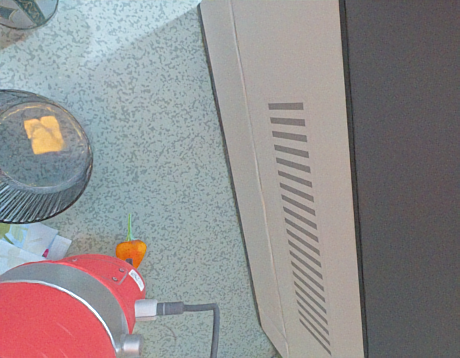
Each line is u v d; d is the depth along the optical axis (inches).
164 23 11.05
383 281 6.01
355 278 6.83
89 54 10.42
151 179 12.10
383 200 5.42
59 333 4.01
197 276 13.79
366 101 5.16
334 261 7.42
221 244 13.88
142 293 7.24
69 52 10.20
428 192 4.56
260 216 11.07
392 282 5.79
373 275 6.24
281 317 12.05
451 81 3.83
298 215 8.41
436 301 4.98
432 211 4.59
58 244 11.29
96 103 10.82
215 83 11.51
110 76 10.79
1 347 3.31
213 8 9.79
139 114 11.41
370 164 5.47
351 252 6.70
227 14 9.00
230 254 14.16
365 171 5.63
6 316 3.84
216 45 10.41
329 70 5.76
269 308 13.09
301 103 6.84
